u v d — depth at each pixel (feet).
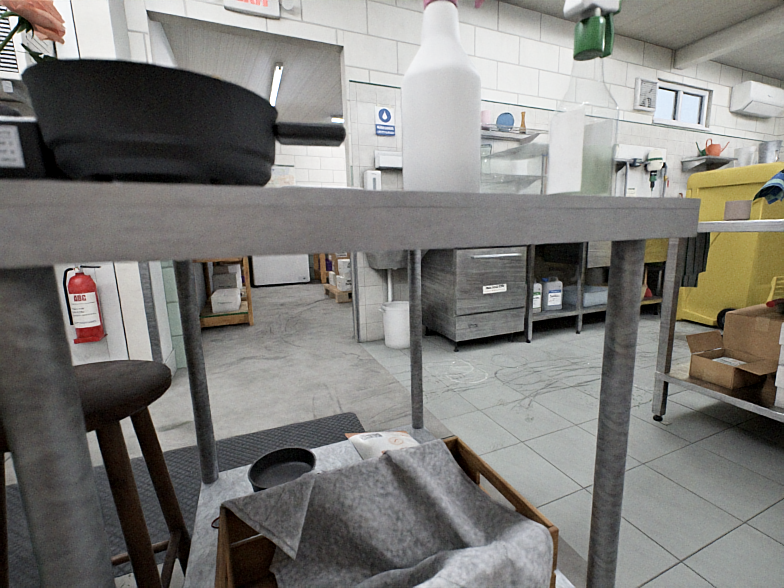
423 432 3.640
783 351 4.117
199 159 0.818
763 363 4.655
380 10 8.468
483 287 8.360
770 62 13.738
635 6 10.045
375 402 6.139
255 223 0.781
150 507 3.829
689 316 10.556
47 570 0.813
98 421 1.746
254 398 6.389
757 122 15.213
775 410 4.108
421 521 2.147
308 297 16.326
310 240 0.832
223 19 7.279
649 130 12.649
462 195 0.974
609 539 1.687
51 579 0.818
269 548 2.087
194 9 7.069
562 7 10.016
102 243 0.681
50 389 0.775
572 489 3.999
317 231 0.836
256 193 0.773
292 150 21.146
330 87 15.173
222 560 1.632
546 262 11.654
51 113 0.747
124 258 0.698
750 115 14.846
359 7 8.275
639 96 12.011
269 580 2.079
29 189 0.629
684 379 4.985
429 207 0.941
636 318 1.508
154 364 2.354
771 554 3.162
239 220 0.767
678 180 13.683
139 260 0.708
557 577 2.100
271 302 15.329
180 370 7.800
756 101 13.926
